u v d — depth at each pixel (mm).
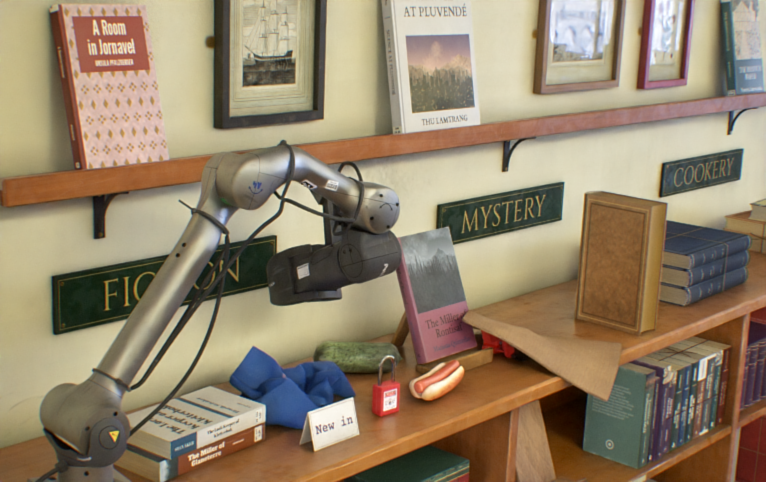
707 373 2516
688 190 2995
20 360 1651
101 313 1727
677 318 2373
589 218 2287
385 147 1985
